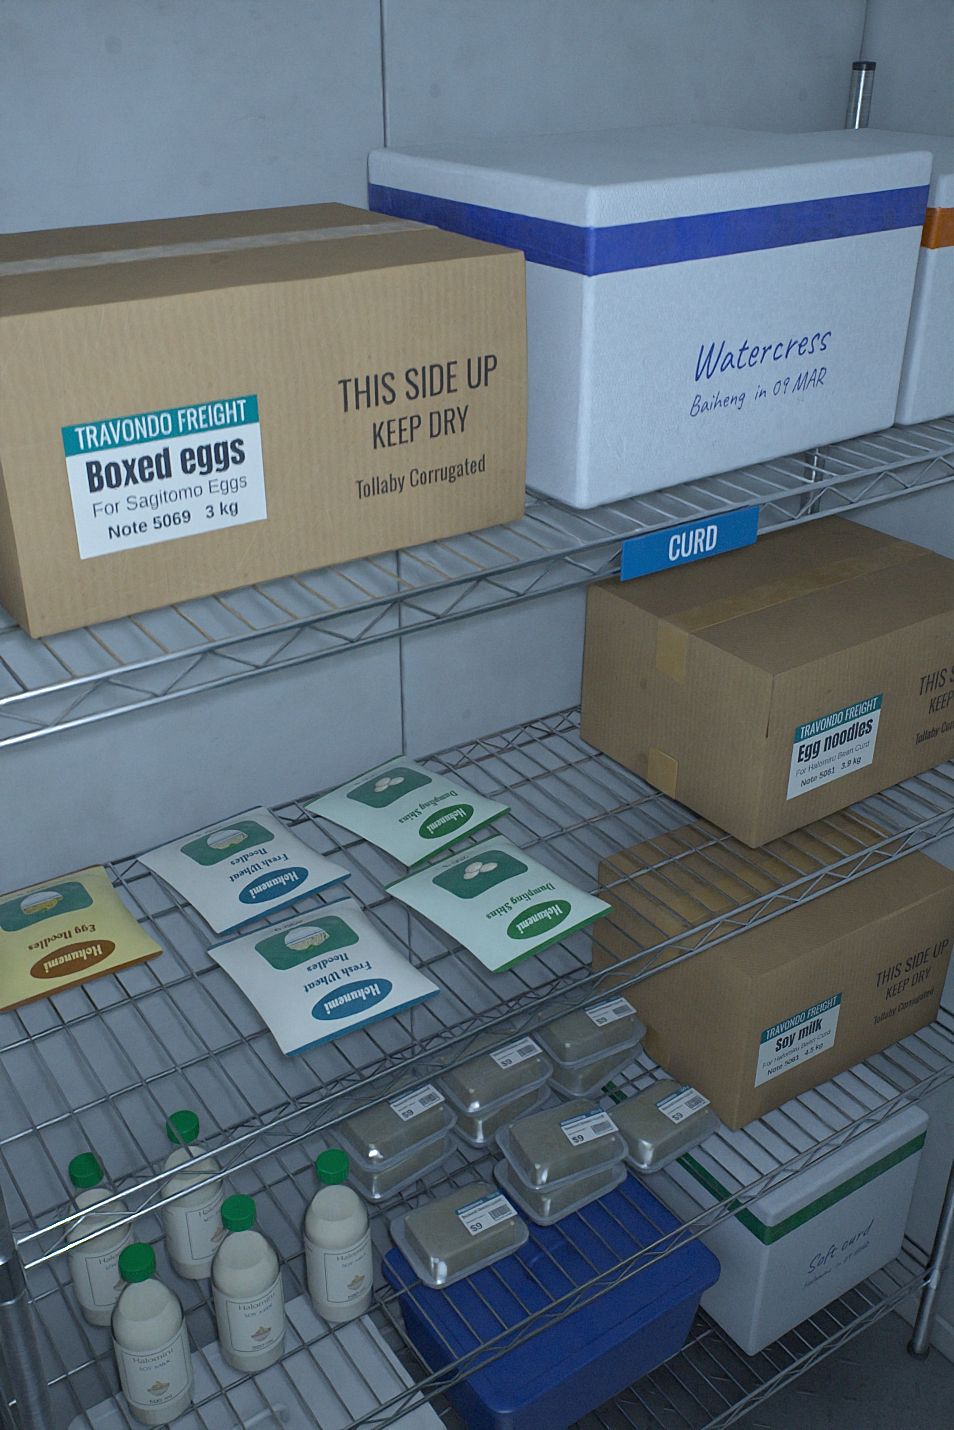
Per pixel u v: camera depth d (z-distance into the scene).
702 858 1.717
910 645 1.420
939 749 1.530
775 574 1.522
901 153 1.126
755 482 1.751
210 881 1.295
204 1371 1.631
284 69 1.198
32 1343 1.006
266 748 1.484
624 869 1.698
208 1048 1.143
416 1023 1.802
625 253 0.987
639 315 1.019
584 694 1.567
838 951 1.585
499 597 1.585
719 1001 1.571
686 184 0.998
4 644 1.266
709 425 1.110
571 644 1.682
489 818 1.415
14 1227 1.502
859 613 1.429
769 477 1.762
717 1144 1.788
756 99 1.505
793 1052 1.616
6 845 1.352
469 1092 1.568
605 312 0.999
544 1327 1.419
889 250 1.156
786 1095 1.651
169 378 0.847
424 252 0.951
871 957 1.628
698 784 1.441
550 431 1.064
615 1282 1.466
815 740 1.381
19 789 1.335
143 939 1.236
